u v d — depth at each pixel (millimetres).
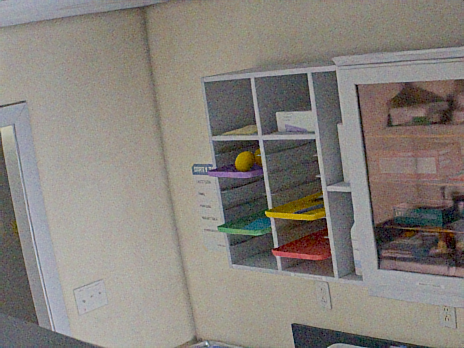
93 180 3582
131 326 3774
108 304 3669
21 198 3318
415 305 3207
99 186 3609
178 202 3911
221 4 3430
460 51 2435
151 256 3858
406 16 2910
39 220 3349
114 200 3678
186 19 3581
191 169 3795
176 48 3664
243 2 3353
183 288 4018
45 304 3409
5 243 4418
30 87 3293
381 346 3336
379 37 3000
